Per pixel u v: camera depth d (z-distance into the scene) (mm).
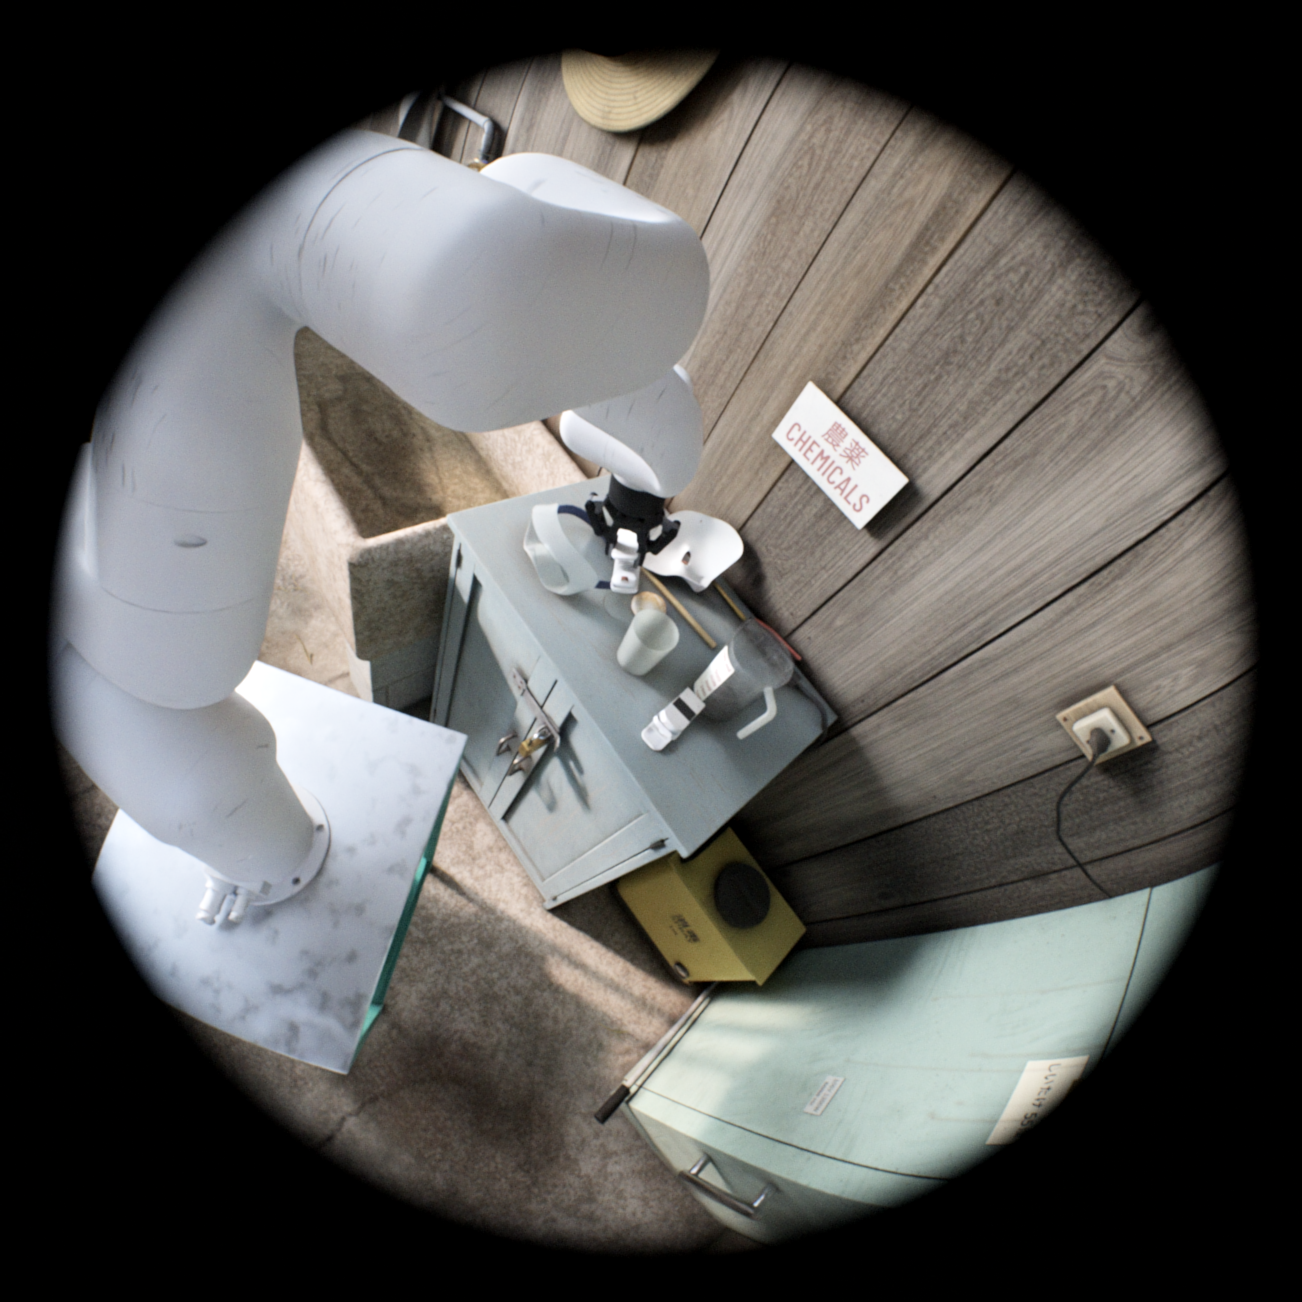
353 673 1367
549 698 831
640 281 199
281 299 179
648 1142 1106
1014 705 709
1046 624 640
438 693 1273
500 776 1172
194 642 207
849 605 842
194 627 202
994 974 699
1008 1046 559
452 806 1398
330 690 591
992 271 528
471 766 1347
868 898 1059
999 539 646
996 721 736
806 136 593
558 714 830
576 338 187
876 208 580
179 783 245
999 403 585
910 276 589
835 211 614
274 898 461
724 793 754
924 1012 734
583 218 164
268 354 179
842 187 597
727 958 1107
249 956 434
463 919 1269
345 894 497
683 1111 902
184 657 208
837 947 1117
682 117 686
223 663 227
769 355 768
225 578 200
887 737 884
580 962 1323
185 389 151
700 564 945
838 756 977
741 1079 888
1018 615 663
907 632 788
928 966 832
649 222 200
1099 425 518
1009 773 749
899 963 900
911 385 648
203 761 254
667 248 207
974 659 727
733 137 657
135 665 199
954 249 542
